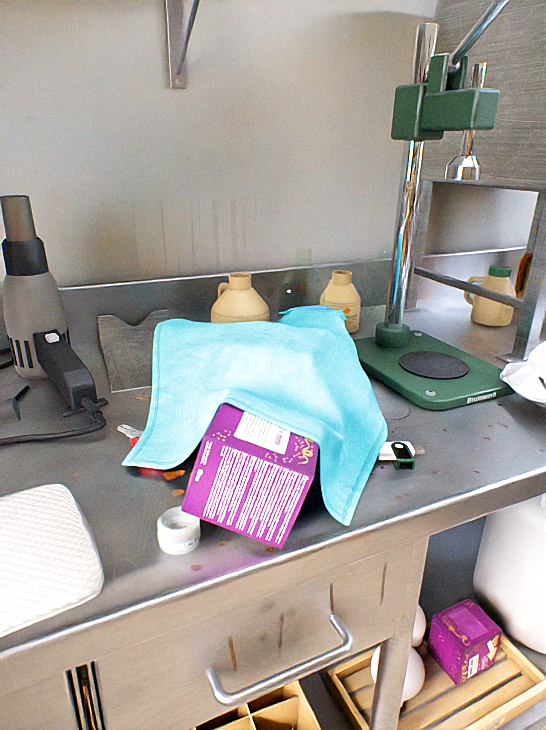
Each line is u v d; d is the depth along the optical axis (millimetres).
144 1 761
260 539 445
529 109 767
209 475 429
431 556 1283
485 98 625
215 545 452
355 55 928
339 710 933
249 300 792
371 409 603
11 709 386
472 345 919
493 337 960
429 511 505
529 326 829
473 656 945
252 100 879
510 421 668
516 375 741
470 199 1165
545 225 777
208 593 414
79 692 433
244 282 791
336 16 889
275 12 844
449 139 913
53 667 373
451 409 694
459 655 937
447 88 698
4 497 487
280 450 431
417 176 760
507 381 720
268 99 890
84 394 660
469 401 704
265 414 472
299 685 848
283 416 479
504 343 932
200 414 558
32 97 745
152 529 469
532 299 817
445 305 1145
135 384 739
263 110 893
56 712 406
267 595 448
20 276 699
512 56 779
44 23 720
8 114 740
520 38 764
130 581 413
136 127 817
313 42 888
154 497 510
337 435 514
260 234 975
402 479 547
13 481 529
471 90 626
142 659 425
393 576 538
